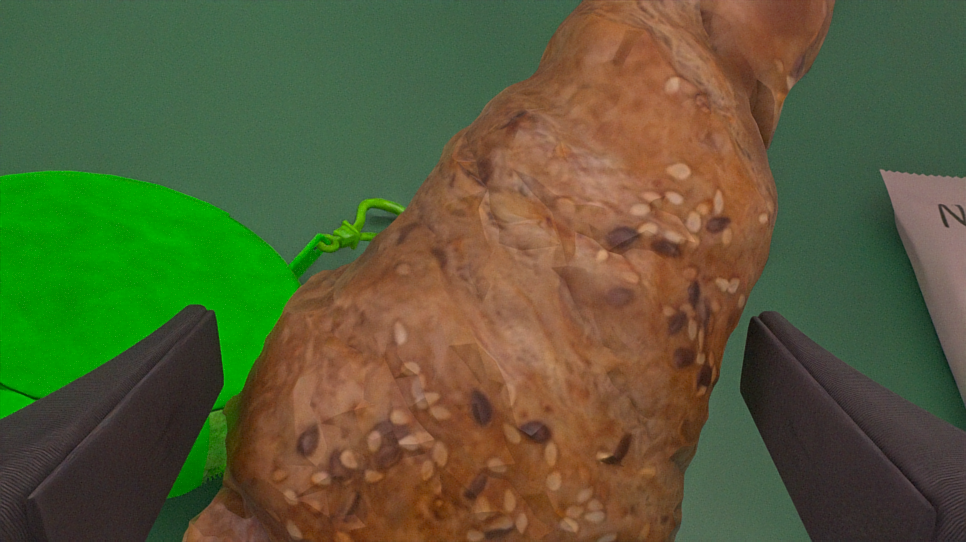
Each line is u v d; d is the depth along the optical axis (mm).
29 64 322
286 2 365
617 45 106
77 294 194
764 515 257
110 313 194
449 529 96
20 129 303
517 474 95
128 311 197
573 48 111
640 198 102
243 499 115
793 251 323
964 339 287
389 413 97
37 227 206
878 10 427
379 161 319
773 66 111
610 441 97
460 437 94
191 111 320
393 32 364
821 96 380
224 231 239
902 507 76
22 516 73
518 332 96
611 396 98
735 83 109
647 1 110
